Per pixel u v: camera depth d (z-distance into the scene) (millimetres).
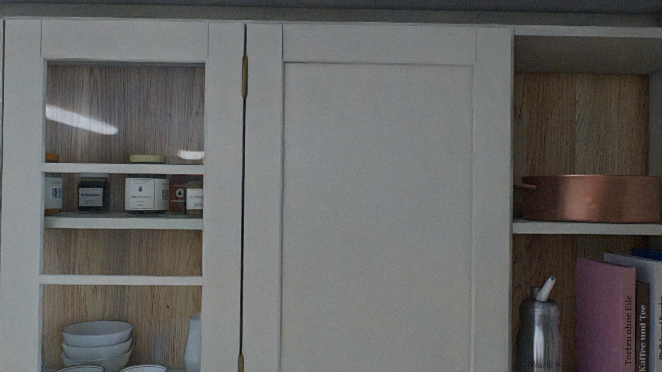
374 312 1005
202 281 995
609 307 1127
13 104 991
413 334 1006
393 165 1009
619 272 1091
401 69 1011
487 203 1004
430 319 1007
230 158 997
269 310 995
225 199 996
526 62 1234
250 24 1000
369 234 1007
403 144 1010
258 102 999
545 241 1329
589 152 1333
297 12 1334
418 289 1007
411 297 1006
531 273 1327
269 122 999
